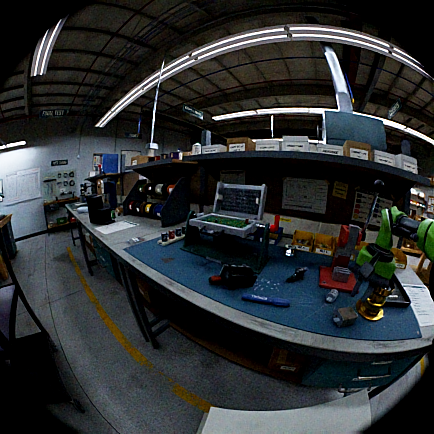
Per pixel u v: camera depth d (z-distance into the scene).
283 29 0.627
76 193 3.672
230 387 0.643
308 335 0.259
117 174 1.981
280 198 0.967
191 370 0.772
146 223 1.114
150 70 2.103
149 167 1.343
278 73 2.270
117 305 1.305
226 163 1.105
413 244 1.892
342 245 0.447
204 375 0.739
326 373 0.238
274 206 0.999
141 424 0.254
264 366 0.671
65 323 0.824
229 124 6.082
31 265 1.392
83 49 0.736
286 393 0.533
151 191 1.268
